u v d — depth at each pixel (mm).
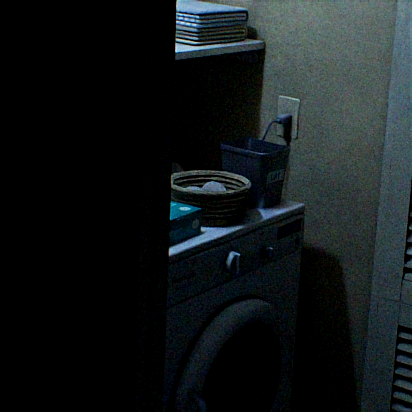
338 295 2842
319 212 2824
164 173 1214
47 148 1257
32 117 1260
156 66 1165
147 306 1239
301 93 2781
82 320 1276
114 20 1150
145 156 1178
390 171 2521
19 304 1323
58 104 1226
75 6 1200
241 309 2428
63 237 1266
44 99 1238
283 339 2607
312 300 2894
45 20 1207
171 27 1172
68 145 1247
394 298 2588
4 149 1281
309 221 2848
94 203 1246
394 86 2573
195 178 2551
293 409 3006
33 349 1333
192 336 2341
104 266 1233
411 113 2462
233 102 2913
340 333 2863
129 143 1176
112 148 1190
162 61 1172
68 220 1252
